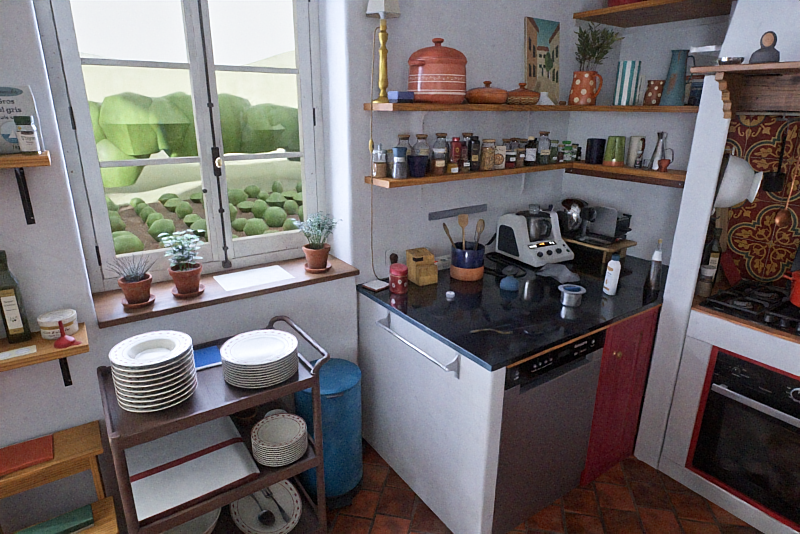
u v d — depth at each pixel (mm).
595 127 2907
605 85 3186
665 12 2610
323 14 2128
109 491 1877
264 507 1974
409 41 2197
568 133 3067
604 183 2920
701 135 1976
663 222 2667
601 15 2709
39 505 1747
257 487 1651
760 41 1667
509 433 1813
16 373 1603
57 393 1687
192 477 1654
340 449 2083
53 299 1608
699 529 2056
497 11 2467
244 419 1945
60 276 1603
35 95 1448
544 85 2737
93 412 1770
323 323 2238
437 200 2543
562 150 2948
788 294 2177
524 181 2927
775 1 1749
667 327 2228
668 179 2427
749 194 1988
